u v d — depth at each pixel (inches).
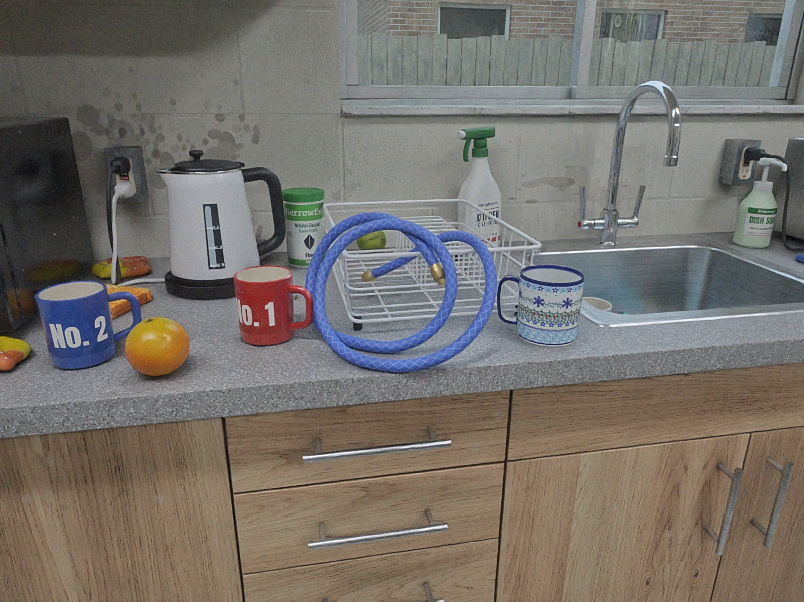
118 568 31.60
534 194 53.42
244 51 44.85
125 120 44.85
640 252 52.10
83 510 30.03
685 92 57.26
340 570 34.63
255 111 46.44
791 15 56.90
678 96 57.25
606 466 35.94
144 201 45.26
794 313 37.25
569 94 56.51
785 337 33.62
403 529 32.61
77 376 28.64
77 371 29.14
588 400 33.96
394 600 36.26
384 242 48.90
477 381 30.18
